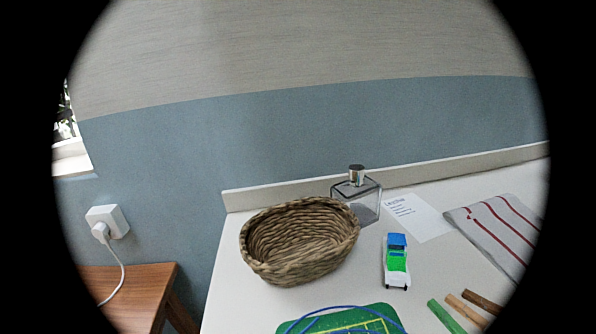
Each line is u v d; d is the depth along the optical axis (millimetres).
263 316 305
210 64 414
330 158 536
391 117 513
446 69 481
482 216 429
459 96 514
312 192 551
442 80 491
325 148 523
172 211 536
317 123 494
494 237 377
